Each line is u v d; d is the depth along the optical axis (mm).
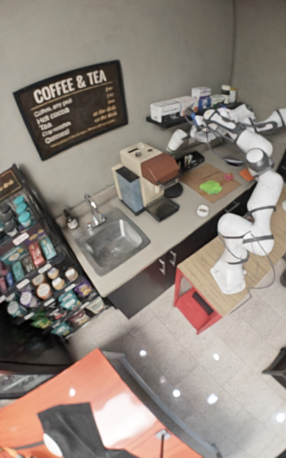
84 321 1546
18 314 983
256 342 1503
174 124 1050
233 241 768
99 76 748
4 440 452
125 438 625
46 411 686
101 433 638
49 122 765
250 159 699
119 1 436
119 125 1022
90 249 1228
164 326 1679
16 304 983
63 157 952
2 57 390
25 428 586
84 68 668
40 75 581
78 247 1144
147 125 1163
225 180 1435
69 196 1147
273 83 1023
